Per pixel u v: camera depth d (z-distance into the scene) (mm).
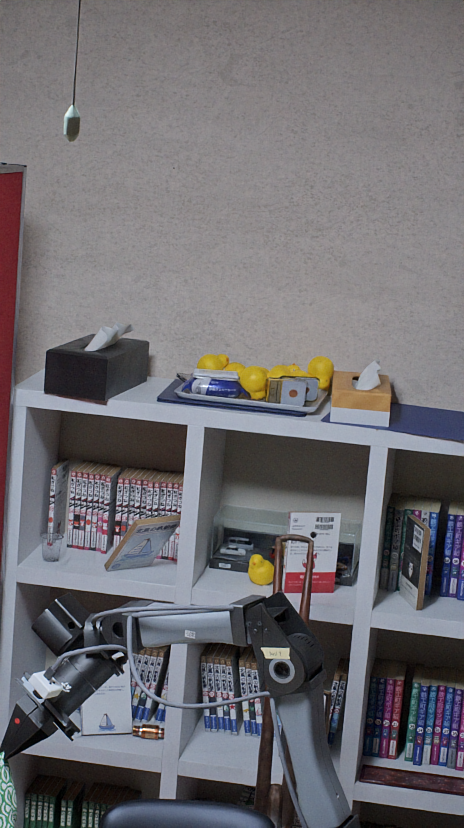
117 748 3830
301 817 2429
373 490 3622
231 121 3841
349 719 3719
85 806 4046
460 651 3961
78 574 3757
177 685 3766
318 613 3688
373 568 3651
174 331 3946
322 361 3784
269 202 3860
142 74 3853
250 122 3835
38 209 3944
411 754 3886
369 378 3671
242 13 3796
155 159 3882
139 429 3985
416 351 3868
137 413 3671
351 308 3874
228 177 3864
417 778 3792
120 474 3974
